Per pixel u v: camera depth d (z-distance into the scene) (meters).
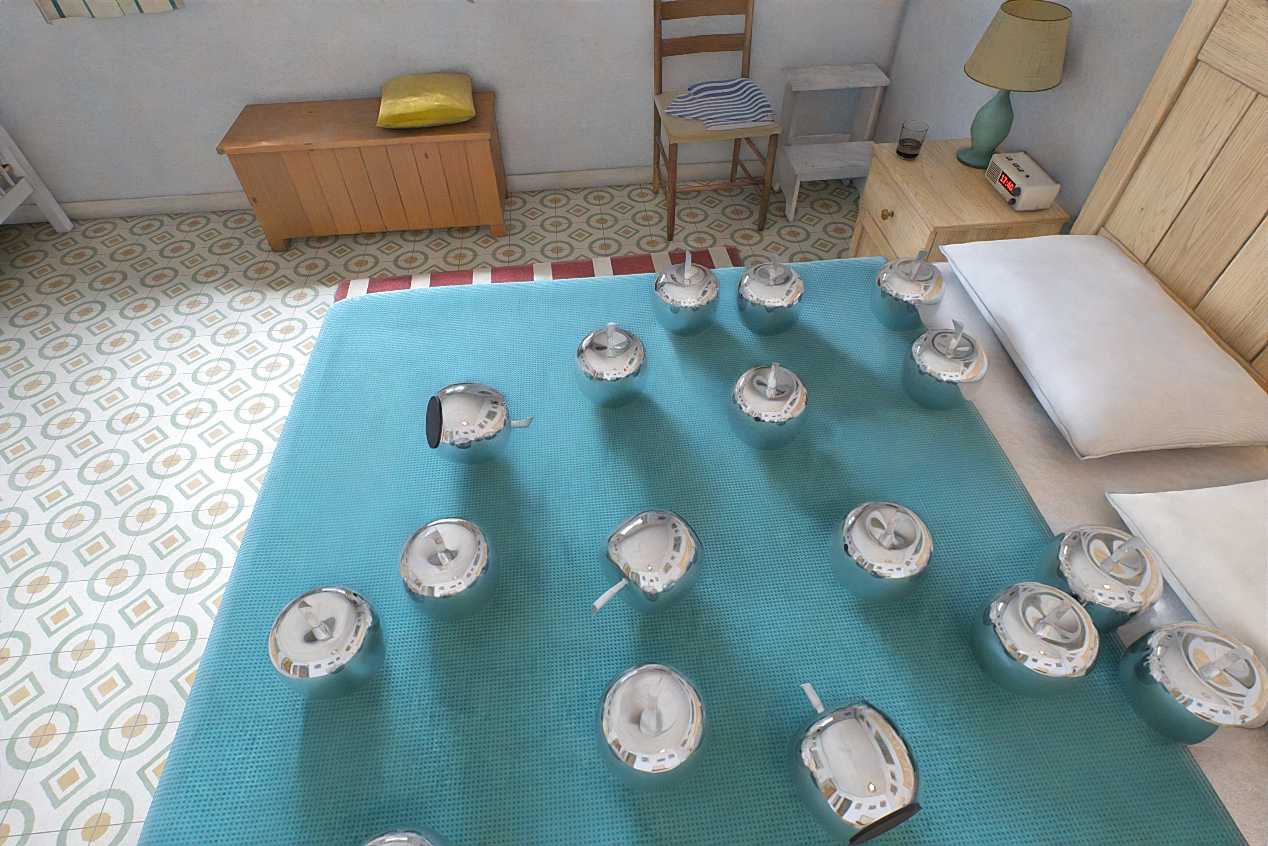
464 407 1.137
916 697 0.948
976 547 1.110
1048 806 0.854
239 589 1.070
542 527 1.150
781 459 1.243
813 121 2.999
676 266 1.437
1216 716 0.815
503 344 1.474
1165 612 1.033
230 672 0.979
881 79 2.661
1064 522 1.146
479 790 0.877
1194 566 0.982
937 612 1.034
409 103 2.439
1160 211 1.535
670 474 1.224
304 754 0.910
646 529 0.968
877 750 0.763
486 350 1.461
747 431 1.198
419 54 2.642
